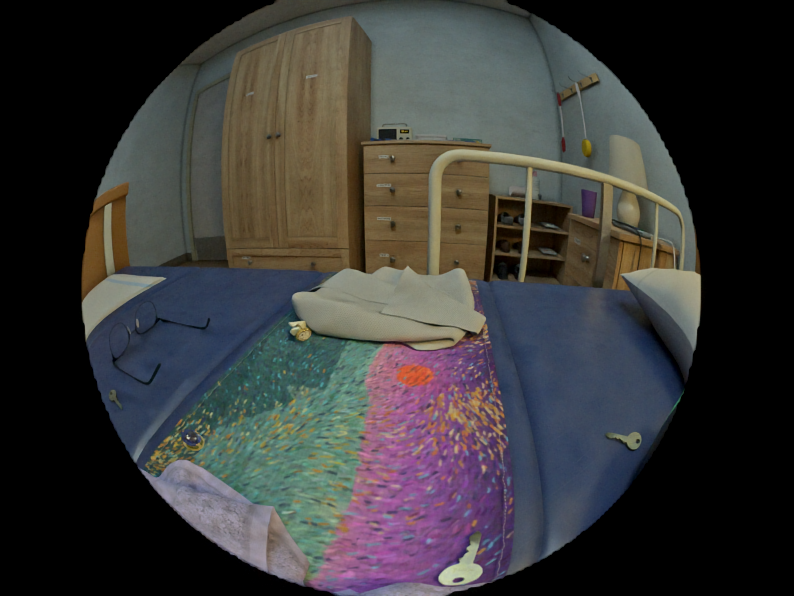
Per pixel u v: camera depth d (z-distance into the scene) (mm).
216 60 1872
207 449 156
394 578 79
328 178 1678
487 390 235
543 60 1519
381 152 1696
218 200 2500
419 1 1448
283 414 206
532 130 1832
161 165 2089
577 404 201
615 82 627
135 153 1564
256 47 1341
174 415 182
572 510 102
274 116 1564
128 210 1742
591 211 917
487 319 363
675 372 184
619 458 126
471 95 1826
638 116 600
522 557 77
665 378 187
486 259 2181
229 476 138
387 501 138
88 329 245
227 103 1553
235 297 433
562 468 143
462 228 1781
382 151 1693
